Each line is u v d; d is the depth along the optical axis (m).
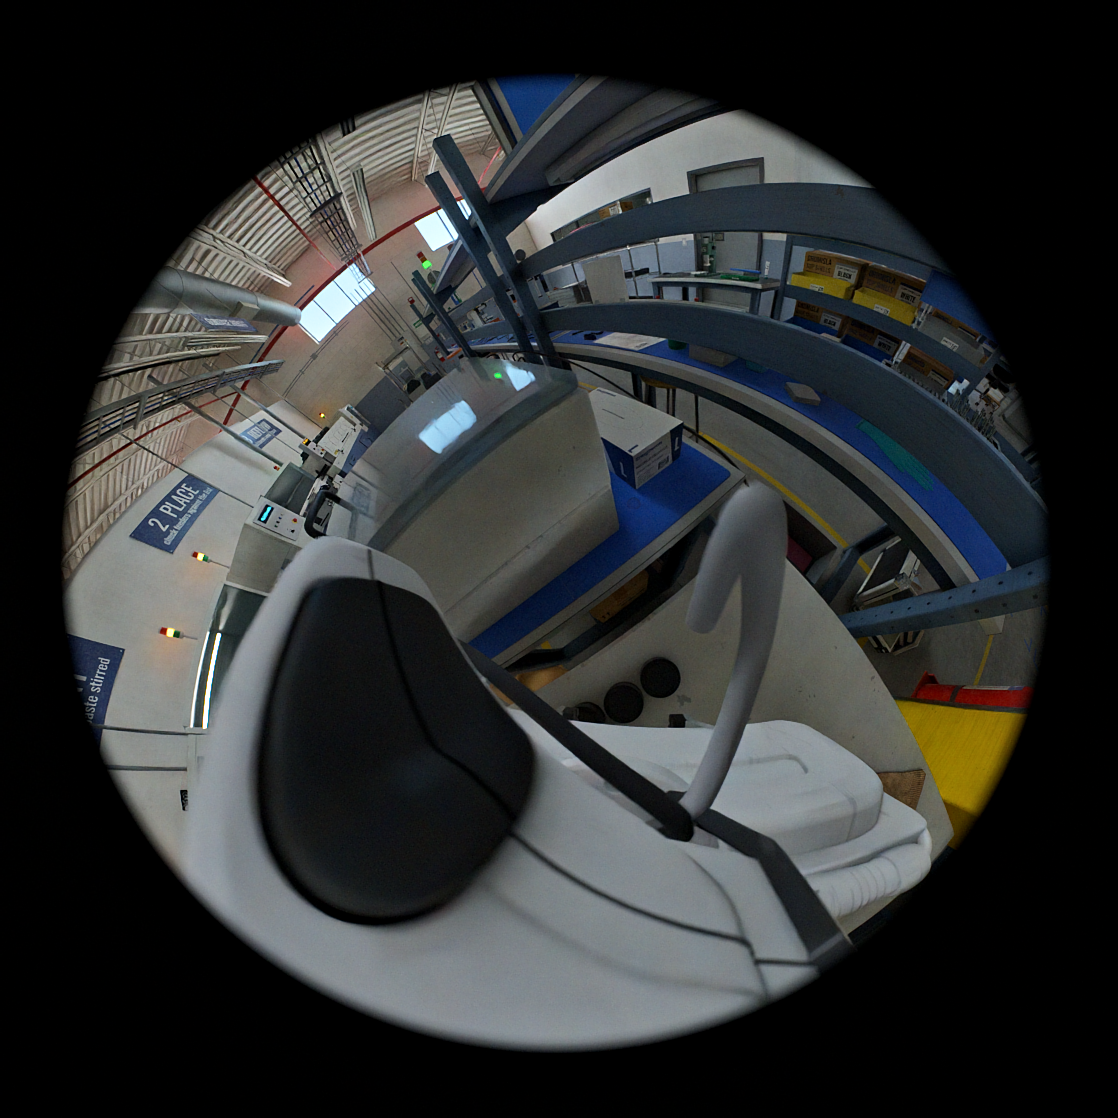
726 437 1.233
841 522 0.758
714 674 0.168
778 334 0.187
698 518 0.324
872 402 0.123
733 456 1.169
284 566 1.525
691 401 1.460
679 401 1.503
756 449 1.118
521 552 0.261
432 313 2.013
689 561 1.076
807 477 0.919
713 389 0.407
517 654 0.350
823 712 0.107
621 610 0.985
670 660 0.183
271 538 1.090
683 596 0.205
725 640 0.174
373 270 1.660
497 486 0.173
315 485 1.768
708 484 0.331
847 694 0.101
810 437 0.270
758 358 0.256
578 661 1.103
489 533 0.208
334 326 2.119
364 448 3.253
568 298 2.042
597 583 0.345
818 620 0.139
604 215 0.757
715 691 0.161
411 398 1.722
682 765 0.058
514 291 0.539
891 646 0.408
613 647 0.213
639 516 0.359
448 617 0.277
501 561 0.250
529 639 0.353
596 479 0.229
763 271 0.872
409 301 2.546
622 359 0.576
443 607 0.255
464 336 1.533
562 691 0.213
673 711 0.169
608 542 0.363
